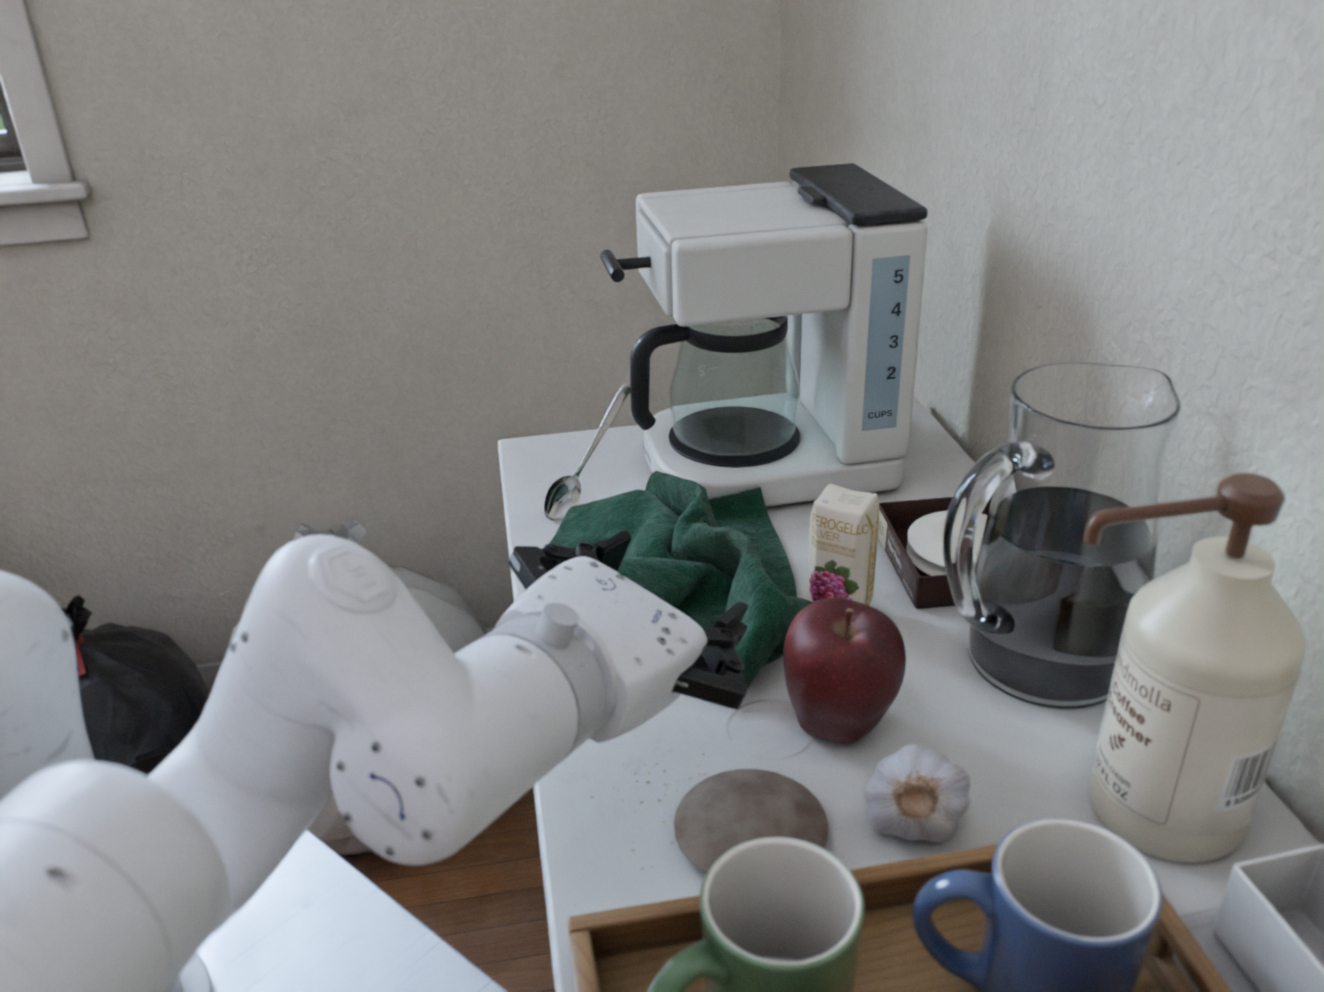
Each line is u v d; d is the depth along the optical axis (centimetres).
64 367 162.4
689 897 57.5
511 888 156.8
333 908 69.8
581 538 92.6
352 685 46.5
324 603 47.3
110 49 143.3
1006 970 50.4
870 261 88.3
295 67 148.5
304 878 72.0
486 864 160.7
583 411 181.0
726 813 65.1
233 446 173.1
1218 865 62.1
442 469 181.5
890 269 89.0
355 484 180.1
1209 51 67.5
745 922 54.4
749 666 75.3
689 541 84.2
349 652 46.8
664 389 181.7
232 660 49.3
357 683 46.5
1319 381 61.6
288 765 49.9
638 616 63.2
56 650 49.5
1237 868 54.9
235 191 154.8
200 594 184.8
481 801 47.0
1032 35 88.4
